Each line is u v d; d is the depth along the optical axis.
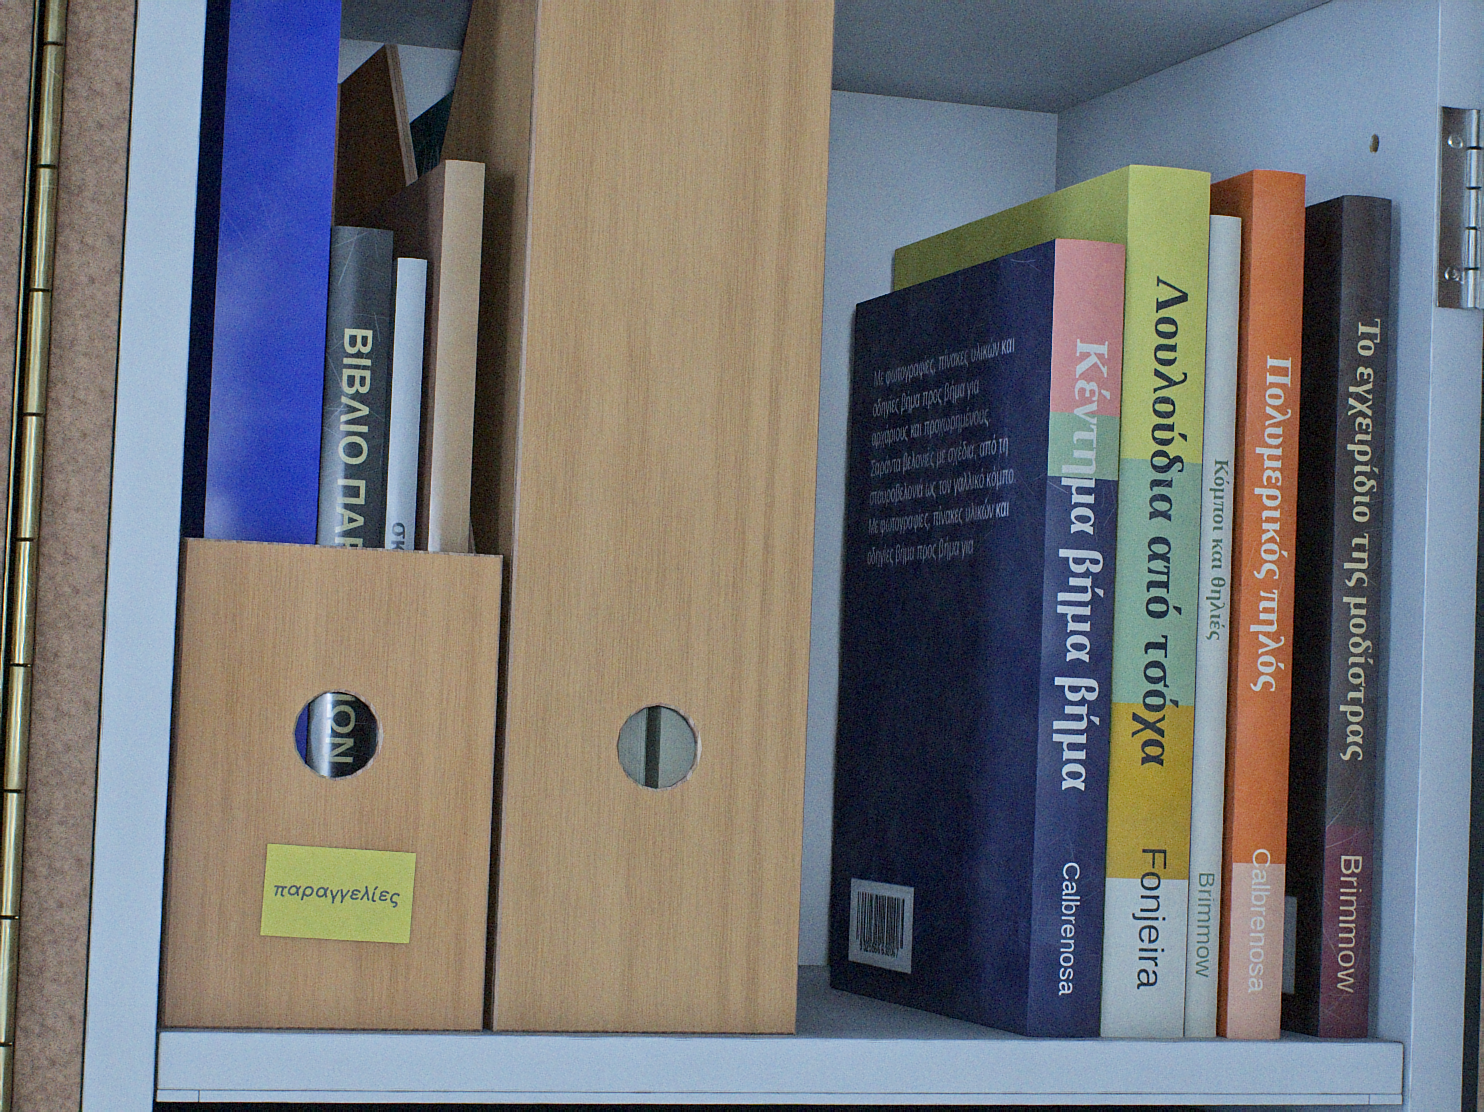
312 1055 0.847
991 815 0.956
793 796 0.901
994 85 1.180
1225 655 0.950
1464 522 0.958
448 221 0.890
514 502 0.882
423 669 0.870
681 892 0.890
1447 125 0.961
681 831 0.891
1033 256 0.949
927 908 0.999
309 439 0.873
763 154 0.906
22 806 0.820
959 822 0.979
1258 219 0.955
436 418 0.886
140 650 0.835
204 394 0.876
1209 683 0.948
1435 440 0.956
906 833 1.020
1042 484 0.934
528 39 0.896
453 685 0.872
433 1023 0.867
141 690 0.835
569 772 0.882
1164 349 0.944
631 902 0.886
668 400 0.895
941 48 1.121
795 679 0.903
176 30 0.845
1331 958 0.956
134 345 0.838
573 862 0.881
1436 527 0.955
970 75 1.164
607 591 0.887
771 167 0.907
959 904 0.975
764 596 0.901
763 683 0.900
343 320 0.884
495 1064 0.862
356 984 0.861
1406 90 0.979
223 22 0.881
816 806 1.188
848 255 1.201
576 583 0.884
